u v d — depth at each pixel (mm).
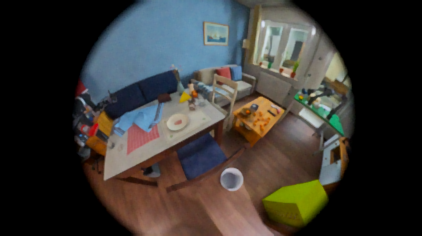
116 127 596
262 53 1848
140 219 494
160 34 928
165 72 1341
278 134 1444
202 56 1631
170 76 1421
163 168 1037
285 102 1905
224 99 1741
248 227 533
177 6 722
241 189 872
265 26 1333
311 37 755
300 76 1320
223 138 1422
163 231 462
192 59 1558
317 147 1133
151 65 1173
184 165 693
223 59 1972
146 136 582
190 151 792
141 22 634
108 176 311
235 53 2036
